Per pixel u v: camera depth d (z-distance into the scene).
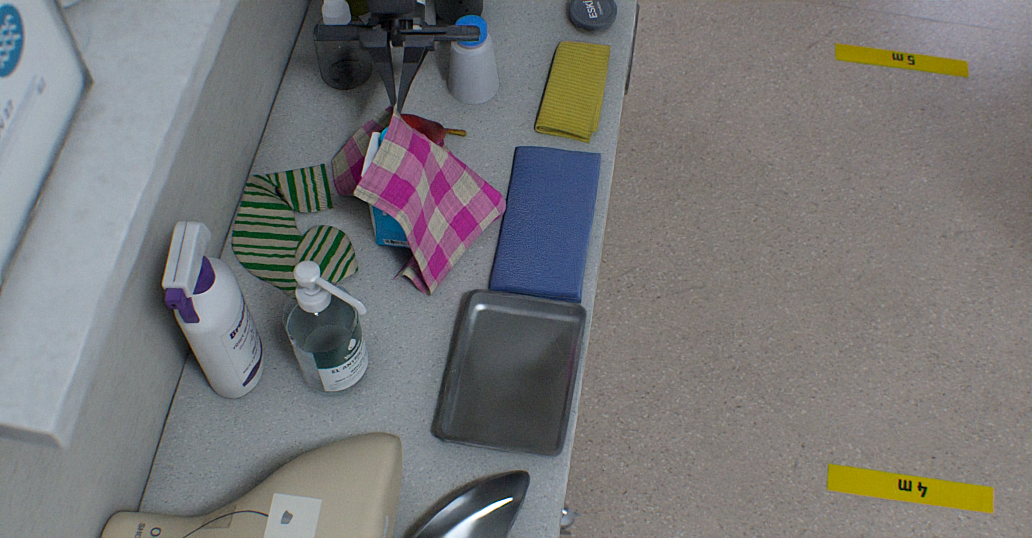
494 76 1.412
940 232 2.255
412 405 1.216
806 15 2.563
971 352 2.113
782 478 1.989
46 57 0.567
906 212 2.281
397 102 1.227
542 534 1.141
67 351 0.542
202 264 1.066
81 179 0.596
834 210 2.284
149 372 1.153
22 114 0.552
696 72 2.473
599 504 1.968
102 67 0.637
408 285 1.293
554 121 1.396
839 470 1.994
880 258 2.224
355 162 1.340
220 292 1.092
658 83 2.457
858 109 2.420
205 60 0.653
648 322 2.154
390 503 1.104
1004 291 2.182
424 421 1.206
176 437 1.197
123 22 0.655
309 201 1.350
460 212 1.284
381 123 1.284
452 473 1.176
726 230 2.260
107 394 1.055
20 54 0.541
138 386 1.128
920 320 2.151
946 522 1.939
